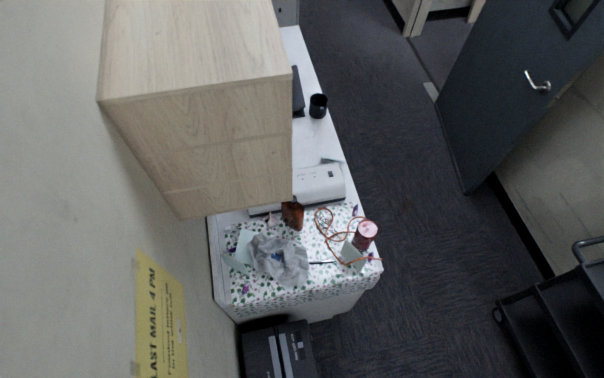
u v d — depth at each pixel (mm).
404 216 2418
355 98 2977
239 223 1380
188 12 624
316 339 2009
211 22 611
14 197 306
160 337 598
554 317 1585
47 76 396
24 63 357
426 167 2629
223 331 1240
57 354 325
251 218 1393
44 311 318
